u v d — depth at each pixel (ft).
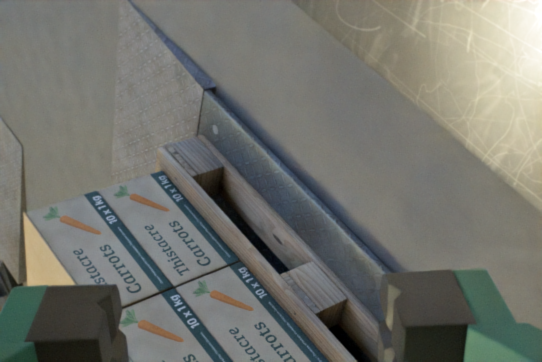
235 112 7.006
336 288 6.309
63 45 9.407
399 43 1.206
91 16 8.568
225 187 7.170
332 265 6.406
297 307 6.130
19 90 11.111
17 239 13.200
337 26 1.300
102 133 9.400
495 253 5.173
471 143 1.162
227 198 7.210
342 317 6.424
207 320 6.085
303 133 6.339
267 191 6.780
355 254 6.117
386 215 5.892
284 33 6.093
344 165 6.075
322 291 6.260
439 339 0.332
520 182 1.117
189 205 6.888
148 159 8.506
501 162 1.131
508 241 5.051
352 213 6.201
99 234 6.464
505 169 1.130
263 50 6.375
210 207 6.673
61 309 0.350
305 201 6.394
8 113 11.820
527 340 0.314
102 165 9.729
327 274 6.394
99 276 6.172
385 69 1.248
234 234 6.512
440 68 1.159
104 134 9.365
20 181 12.289
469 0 1.078
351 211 6.202
